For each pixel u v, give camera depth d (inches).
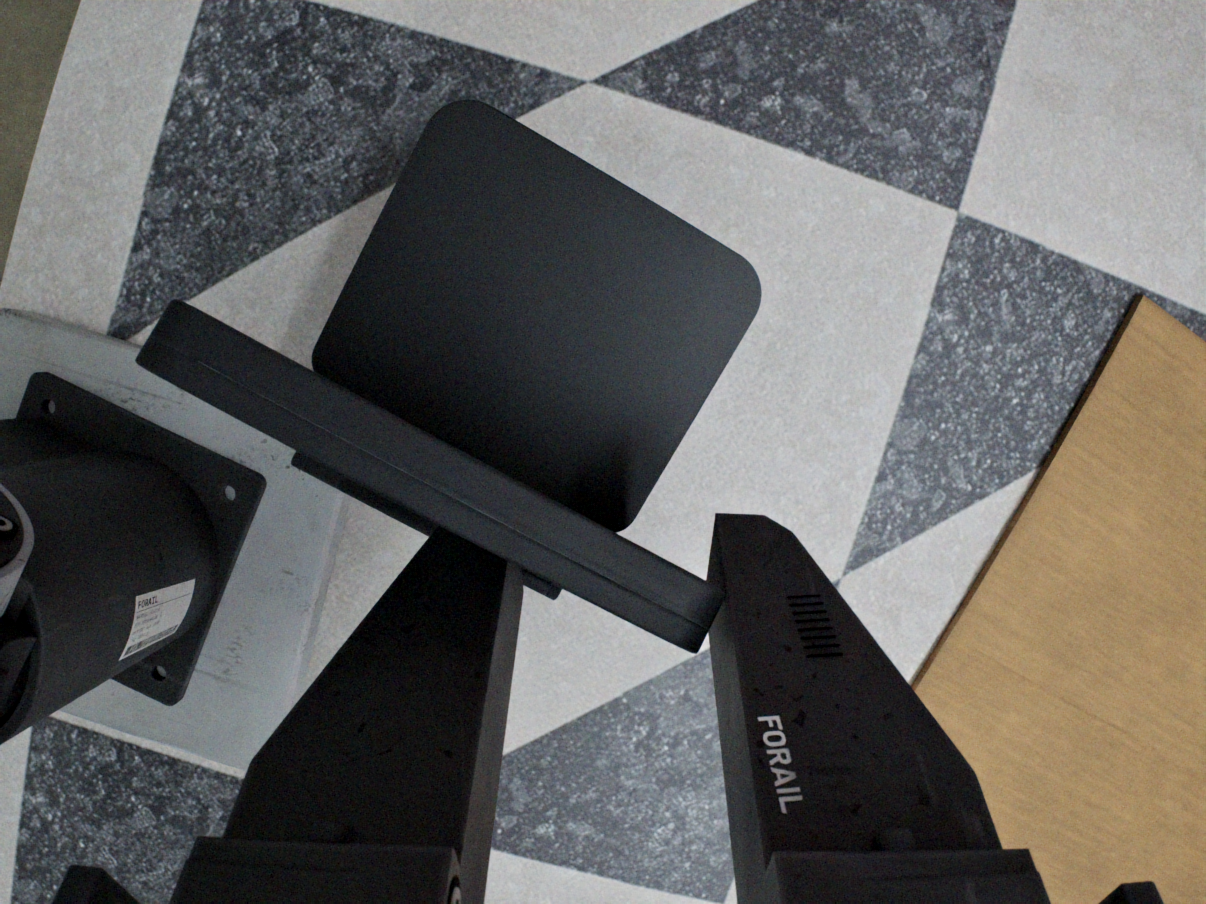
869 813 3.97
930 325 10.41
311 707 4.44
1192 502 10.73
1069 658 10.88
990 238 10.32
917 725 4.42
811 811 3.98
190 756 10.51
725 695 5.20
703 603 5.05
